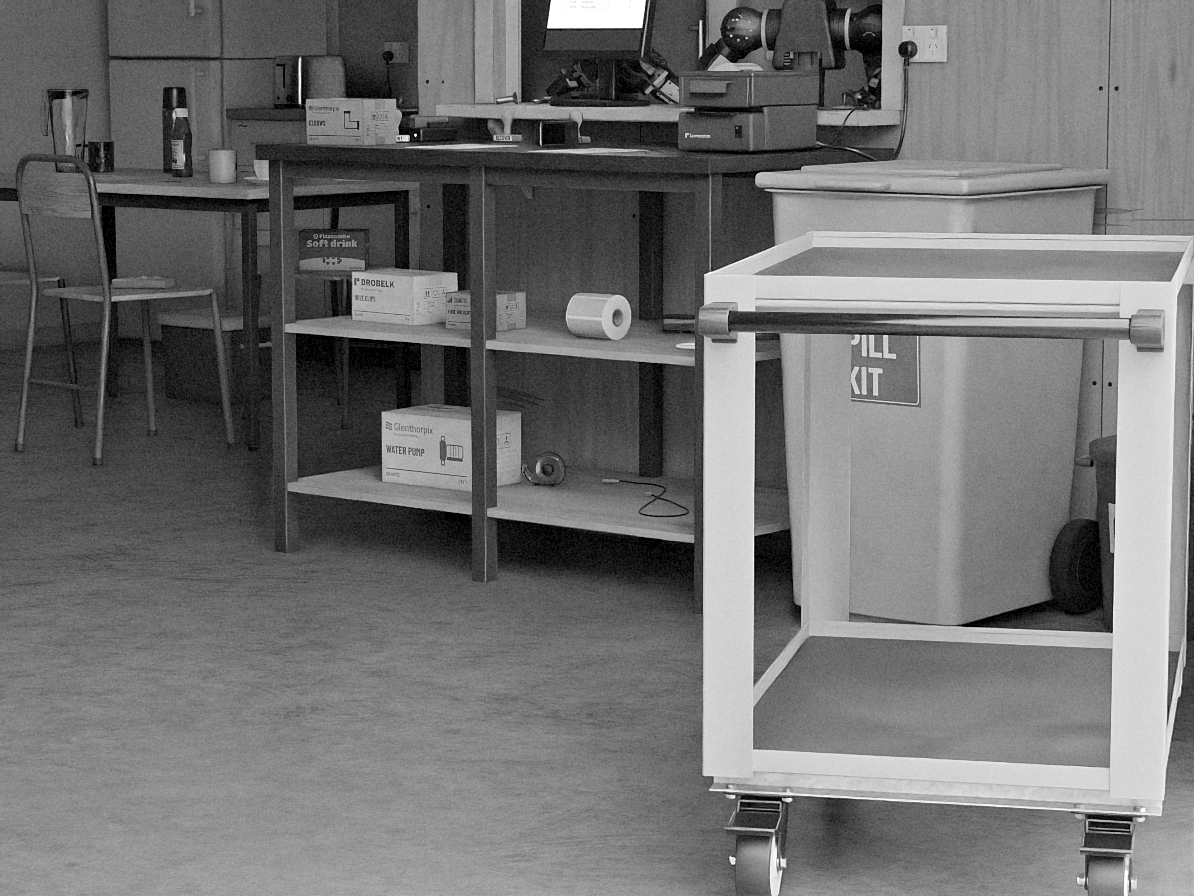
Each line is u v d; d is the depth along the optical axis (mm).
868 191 5724
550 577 6477
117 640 5809
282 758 4855
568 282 7010
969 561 5781
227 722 5112
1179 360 4651
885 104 6395
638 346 6221
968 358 5689
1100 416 6158
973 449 5741
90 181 8113
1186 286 4634
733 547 3924
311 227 10658
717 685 3953
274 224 6700
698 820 4466
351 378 10269
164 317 9676
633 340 6345
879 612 5862
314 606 6152
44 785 4685
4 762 4834
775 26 6984
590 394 7004
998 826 4431
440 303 6732
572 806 4548
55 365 10692
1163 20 5977
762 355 6113
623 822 4455
